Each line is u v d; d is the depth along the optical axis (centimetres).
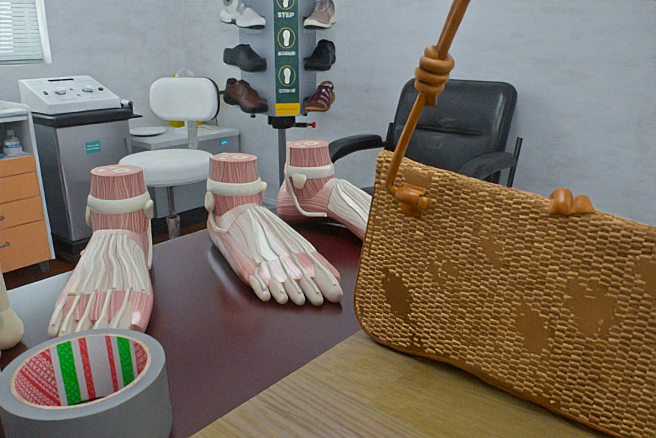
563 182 208.5
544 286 35.7
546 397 36.1
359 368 42.0
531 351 36.6
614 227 32.8
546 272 35.5
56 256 266.9
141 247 55.4
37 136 246.1
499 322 37.9
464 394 38.8
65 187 240.7
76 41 282.5
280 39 225.1
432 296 41.2
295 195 71.6
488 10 210.3
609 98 190.5
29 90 241.9
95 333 37.3
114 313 46.1
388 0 237.2
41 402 35.3
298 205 71.8
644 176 189.4
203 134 299.8
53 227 259.5
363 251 45.2
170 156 225.2
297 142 72.4
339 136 274.1
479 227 38.4
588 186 202.8
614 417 33.4
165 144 280.2
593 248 33.5
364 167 268.8
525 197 36.6
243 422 35.9
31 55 273.1
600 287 33.5
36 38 273.2
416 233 41.7
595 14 186.4
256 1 226.9
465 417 36.4
